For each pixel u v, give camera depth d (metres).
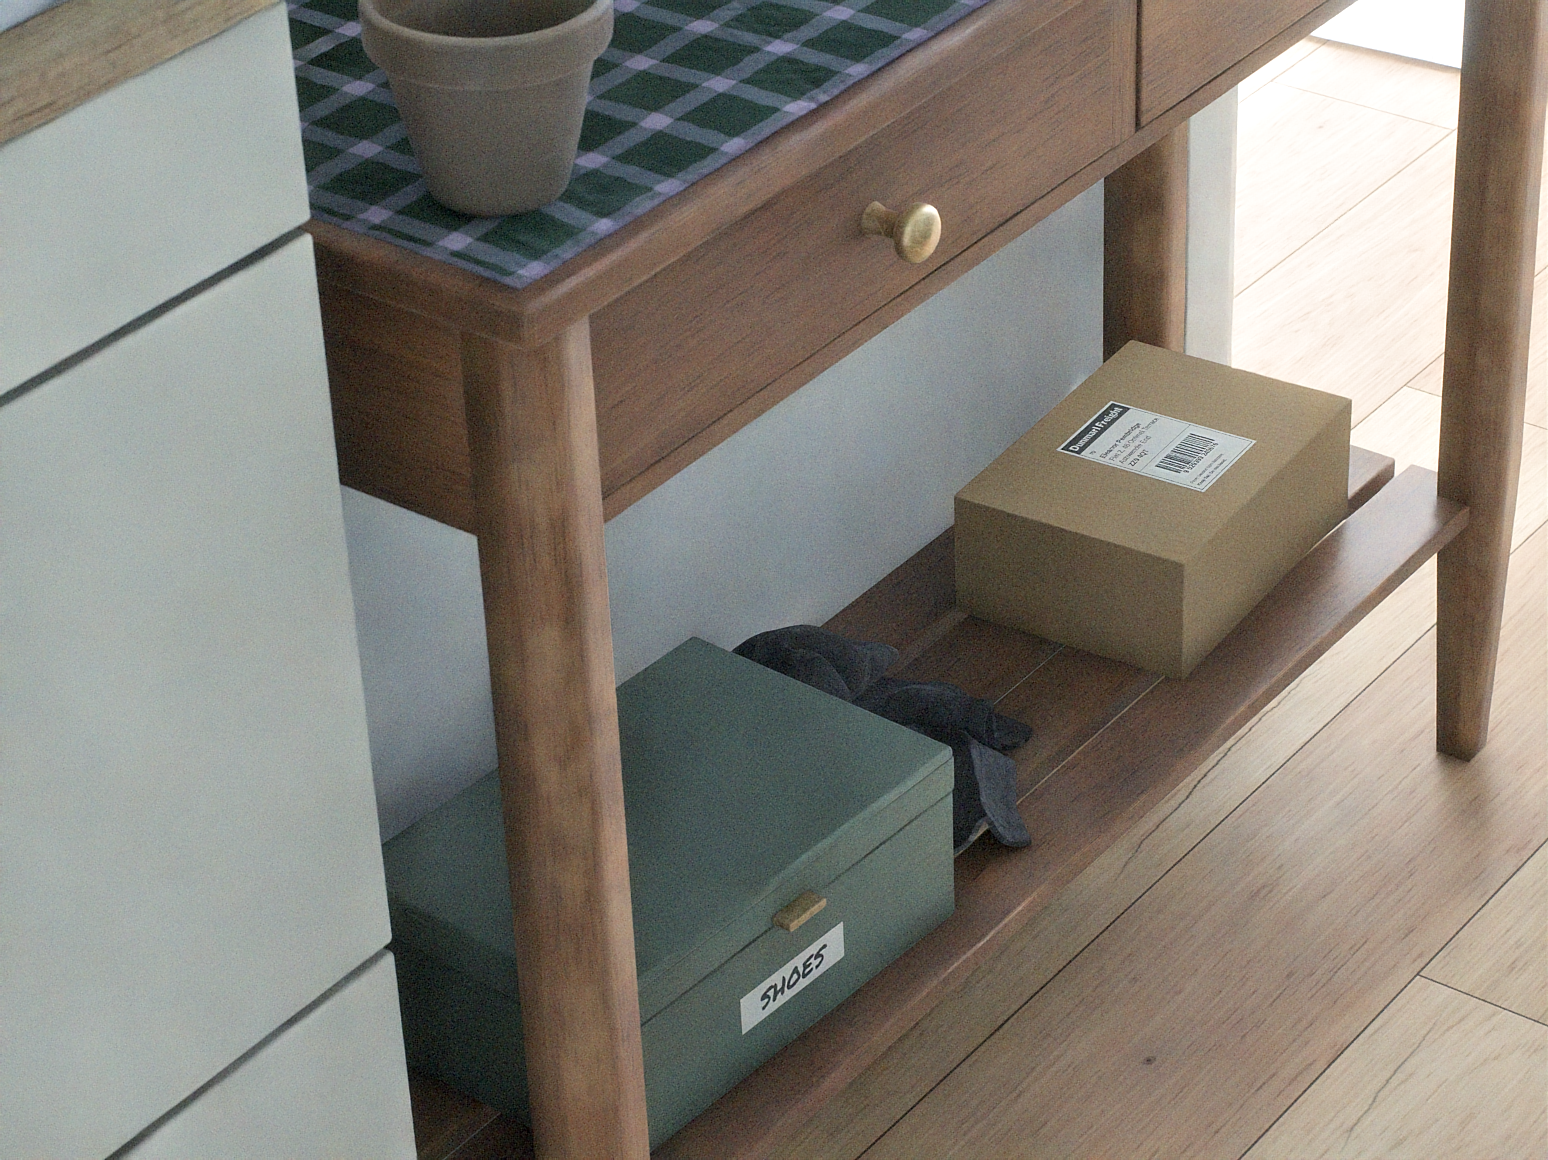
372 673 2.312
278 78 1.663
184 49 1.604
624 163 1.857
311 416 1.747
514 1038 2.174
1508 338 2.651
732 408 1.932
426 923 2.181
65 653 1.663
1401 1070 2.555
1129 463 2.612
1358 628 2.992
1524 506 3.131
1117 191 2.786
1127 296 2.825
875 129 1.925
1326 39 3.876
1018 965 2.661
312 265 1.717
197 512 1.704
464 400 1.814
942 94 1.995
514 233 1.800
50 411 1.611
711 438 1.923
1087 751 2.493
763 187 1.862
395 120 1.904
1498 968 2.640
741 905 2.174
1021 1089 2.553
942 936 2.338
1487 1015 2.598
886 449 2.703
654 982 2.131
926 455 2.749
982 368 2.775
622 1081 2.022
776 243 1.914
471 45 1.737
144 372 1.650
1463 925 2.680
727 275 1.888
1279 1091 2.541
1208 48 2.204
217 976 1.812
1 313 1.572
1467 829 2.772
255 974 1.835
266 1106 1.872
